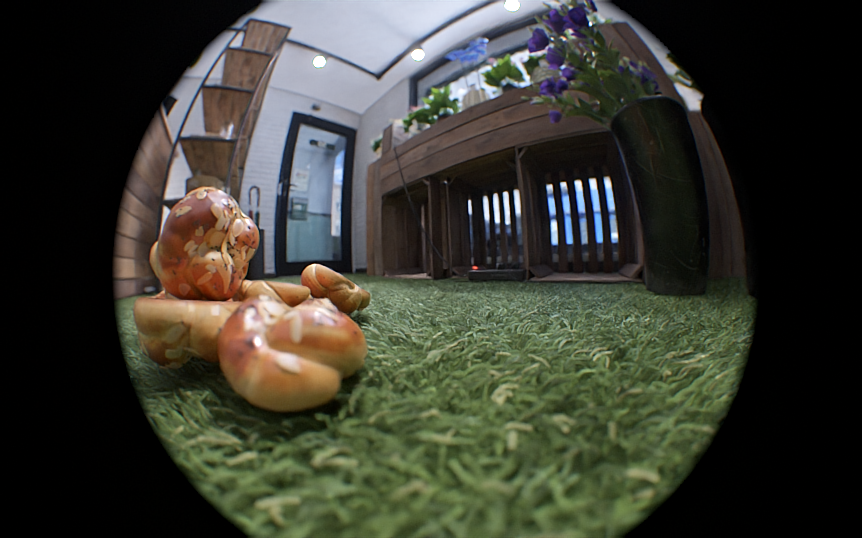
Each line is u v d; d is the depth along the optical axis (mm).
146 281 379
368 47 1257
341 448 60
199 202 78
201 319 71
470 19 971
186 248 72
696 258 177
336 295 231
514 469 54
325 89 1740
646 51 217
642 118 196
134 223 250
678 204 189
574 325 187
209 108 532
